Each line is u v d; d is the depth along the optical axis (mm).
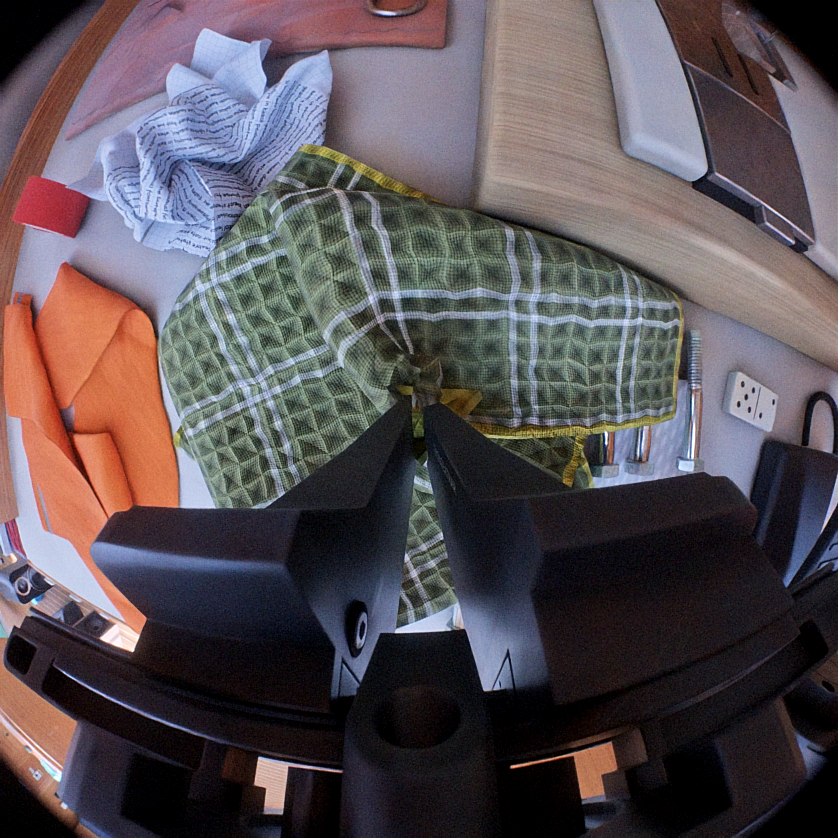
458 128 132
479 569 50
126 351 147
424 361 101
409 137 133
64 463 156
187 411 122
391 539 68
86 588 176
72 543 166
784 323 106
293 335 122
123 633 1066
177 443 141
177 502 159
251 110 105
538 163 77
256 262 109
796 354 139
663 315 117
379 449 69
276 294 116
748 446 148
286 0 108
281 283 116
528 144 76
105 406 152
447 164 135
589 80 71
